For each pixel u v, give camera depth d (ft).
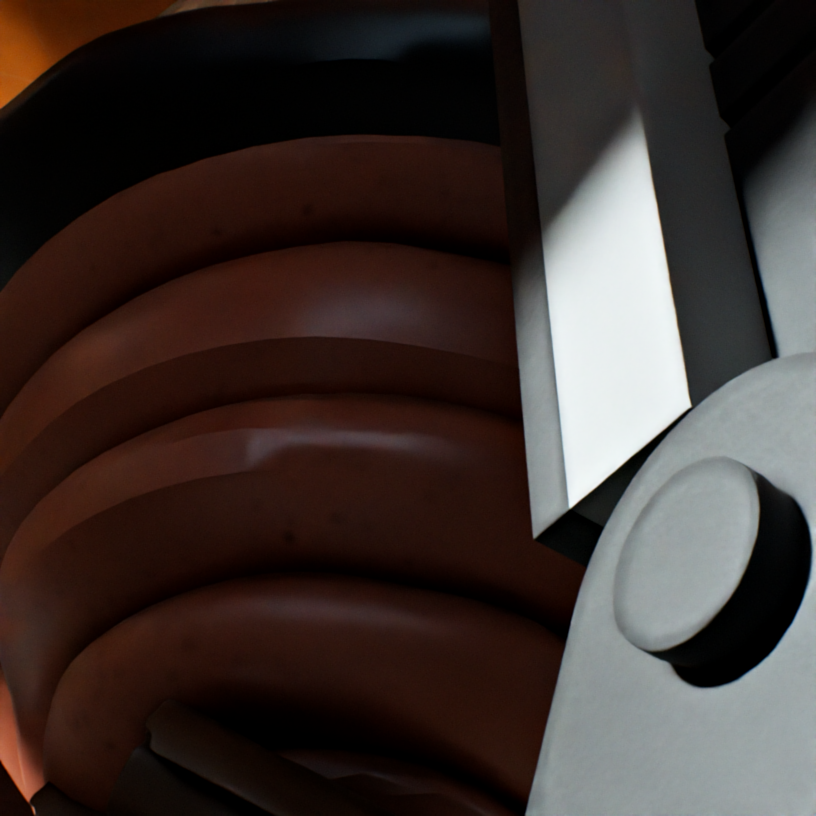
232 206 0.313
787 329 0.197
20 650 0.320
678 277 0.195
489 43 0.298
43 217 0.331
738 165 0.218
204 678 0.288
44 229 0.331
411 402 0.292
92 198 0.325
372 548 0.288
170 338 0.304
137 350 0.307
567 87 0.229
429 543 0.286
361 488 0.286
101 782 0.303
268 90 0.308
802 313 0.196
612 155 0.213
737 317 0.198
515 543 0.285
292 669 0.284
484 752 0.286
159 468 0.294
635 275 0.199
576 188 0.217
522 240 0.222
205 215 0.314
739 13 0.232
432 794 0.286
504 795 0.292
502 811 0.290
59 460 0.317
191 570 0.296
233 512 0.290
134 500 0.295
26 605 0.313
